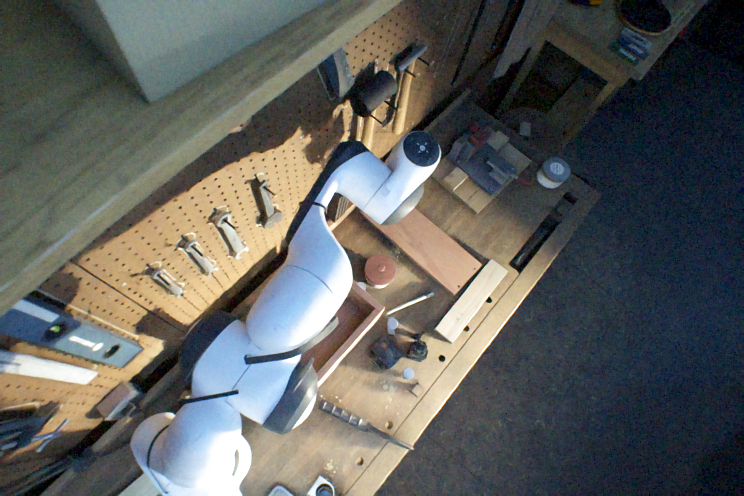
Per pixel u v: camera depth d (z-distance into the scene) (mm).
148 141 257
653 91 2920
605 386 2148
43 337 605
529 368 2154
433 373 1248
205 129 264
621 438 2058
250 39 285
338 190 803
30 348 652
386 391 1219
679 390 2166
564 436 2045
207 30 255
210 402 622
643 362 2207
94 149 252
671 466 2026
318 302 615
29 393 730
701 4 2097
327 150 1031
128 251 692
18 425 714
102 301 727
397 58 984
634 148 2718
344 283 655
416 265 1367
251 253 1094
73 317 649
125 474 1091
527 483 1956
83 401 912
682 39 3141
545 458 2002
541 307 2277
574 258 2397
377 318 1212
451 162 1493
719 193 2645
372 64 916
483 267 1377
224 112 269
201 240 853
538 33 1700
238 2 256
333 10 308
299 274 624
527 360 2168
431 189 1474
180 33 243
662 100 2896
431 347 1275
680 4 1940
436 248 1374
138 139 257
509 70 2175
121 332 849
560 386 2133
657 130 2791
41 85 266
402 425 1190
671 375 2192
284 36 295
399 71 977
